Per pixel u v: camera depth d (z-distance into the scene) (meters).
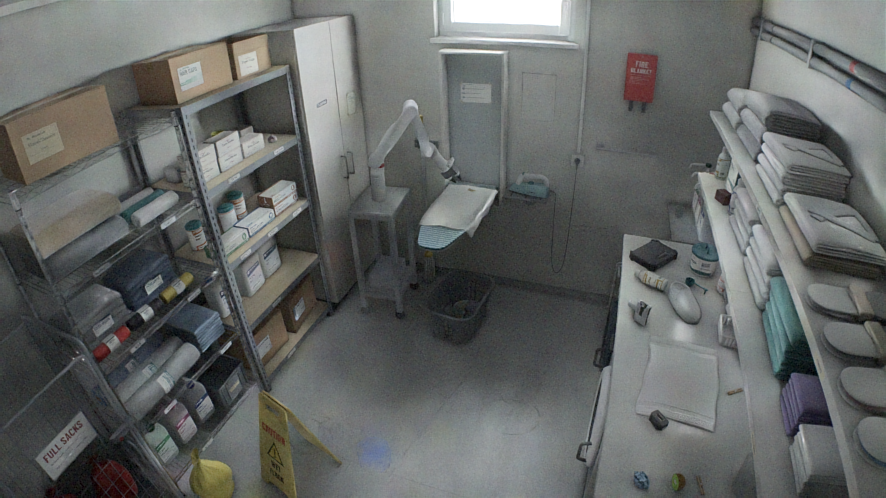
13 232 1.602
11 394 1.733
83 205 1.710
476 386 2.994
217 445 2.635
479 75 3.035
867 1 1.054
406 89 3.277
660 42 2.525
